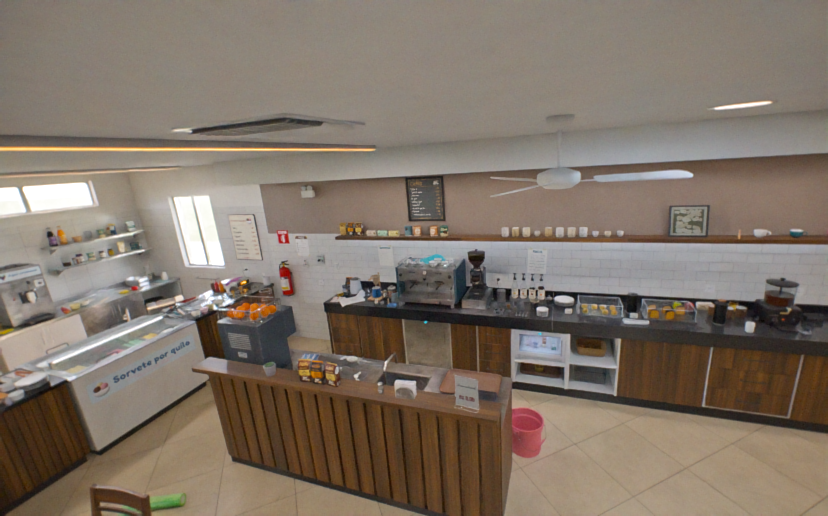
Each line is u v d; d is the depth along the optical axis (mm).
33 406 3130
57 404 3284
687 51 653
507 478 2737
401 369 3089
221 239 5859
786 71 932
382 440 2668
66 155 1983
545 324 3776
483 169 3509
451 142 3540
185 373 4357
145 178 6055
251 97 788
